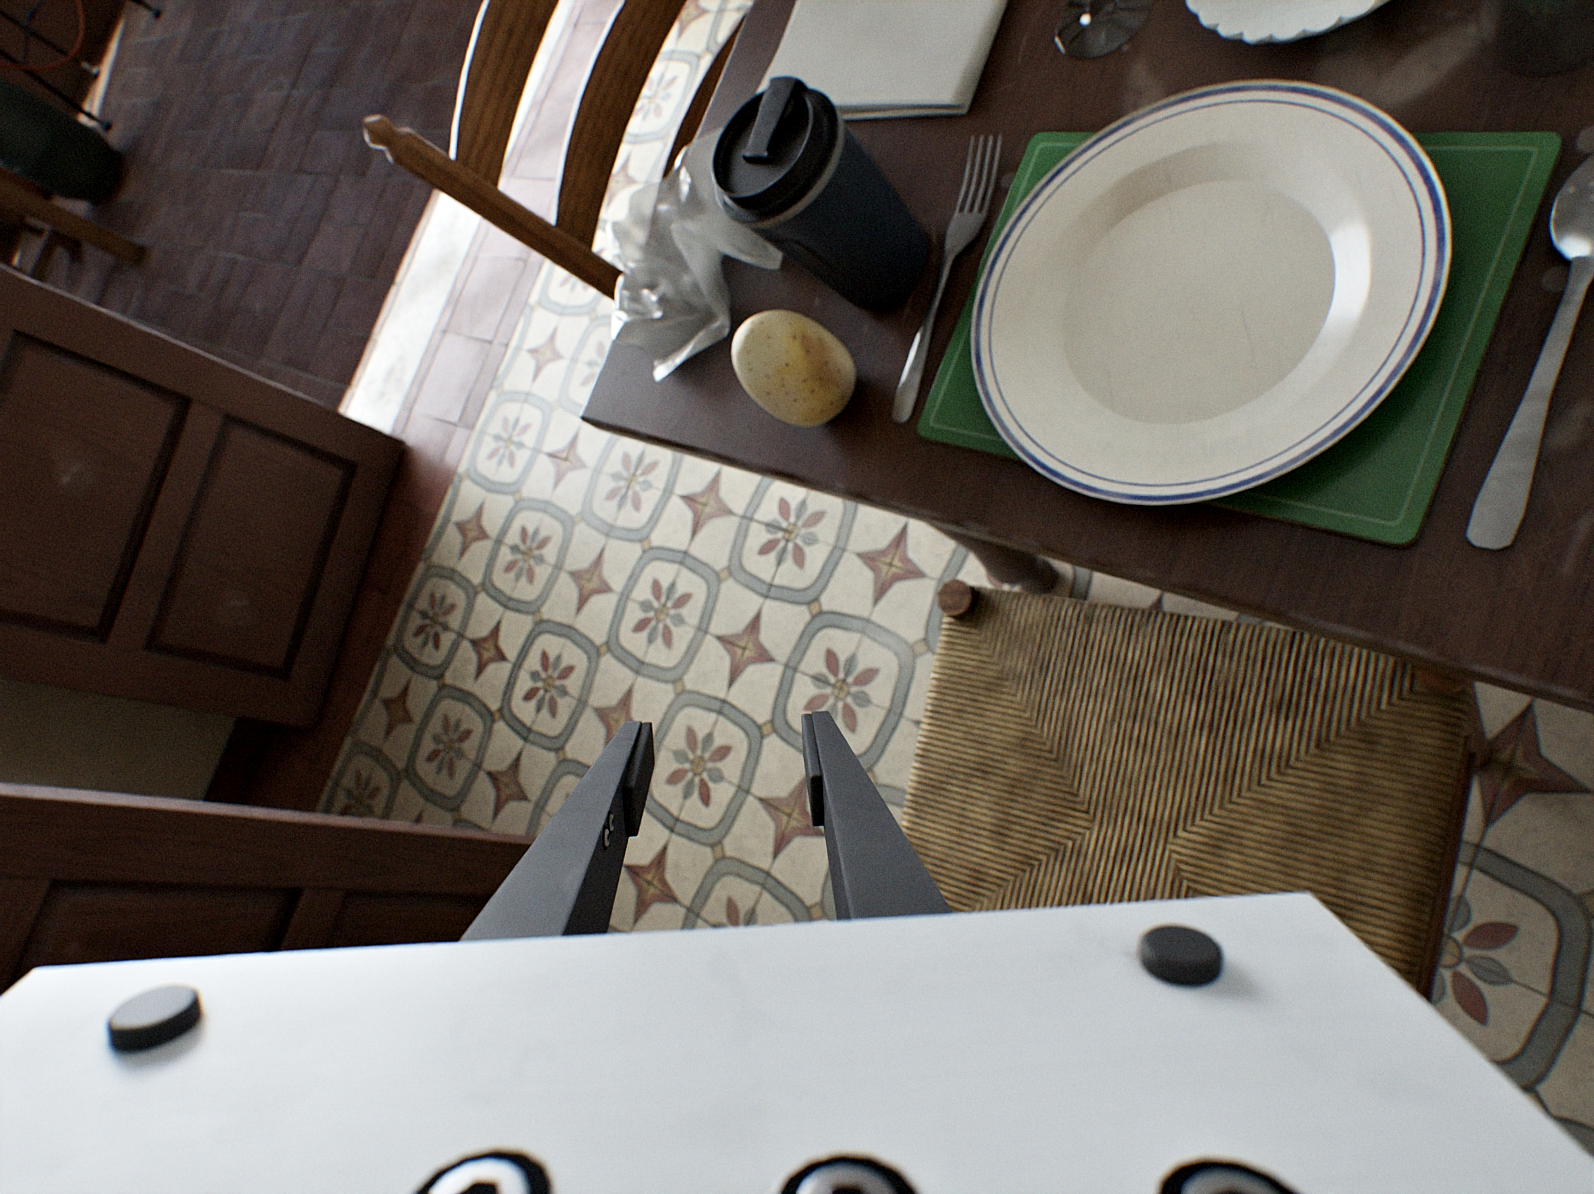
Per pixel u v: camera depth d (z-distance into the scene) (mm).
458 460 2287
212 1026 78
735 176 628
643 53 1076
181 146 3834
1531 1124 62
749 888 1562
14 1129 68
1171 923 85
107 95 4528
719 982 80
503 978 82
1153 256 604
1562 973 1008
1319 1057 69
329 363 2742
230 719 2360
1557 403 478
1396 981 76
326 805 2223
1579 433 470
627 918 1678
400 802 2084
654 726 1756
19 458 1832
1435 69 551
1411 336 496
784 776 1581
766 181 611
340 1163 63
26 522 1849
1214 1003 75
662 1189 60
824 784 166
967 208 701
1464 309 505
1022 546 623
